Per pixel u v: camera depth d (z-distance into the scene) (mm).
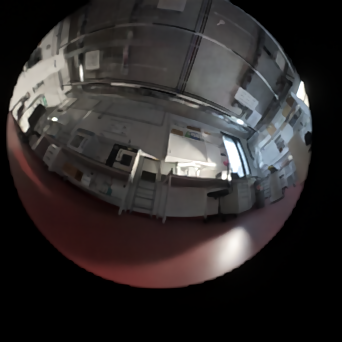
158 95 3282
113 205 1549
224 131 4166
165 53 2304
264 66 1259
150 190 1979
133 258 123
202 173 2488
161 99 3669
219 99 3149
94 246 111
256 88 2160
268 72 1310
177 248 248
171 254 183
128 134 2905
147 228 664
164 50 2224
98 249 104
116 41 1595
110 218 656
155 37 1872
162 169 2389
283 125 1445
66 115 2422
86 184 1289
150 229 642
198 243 284
